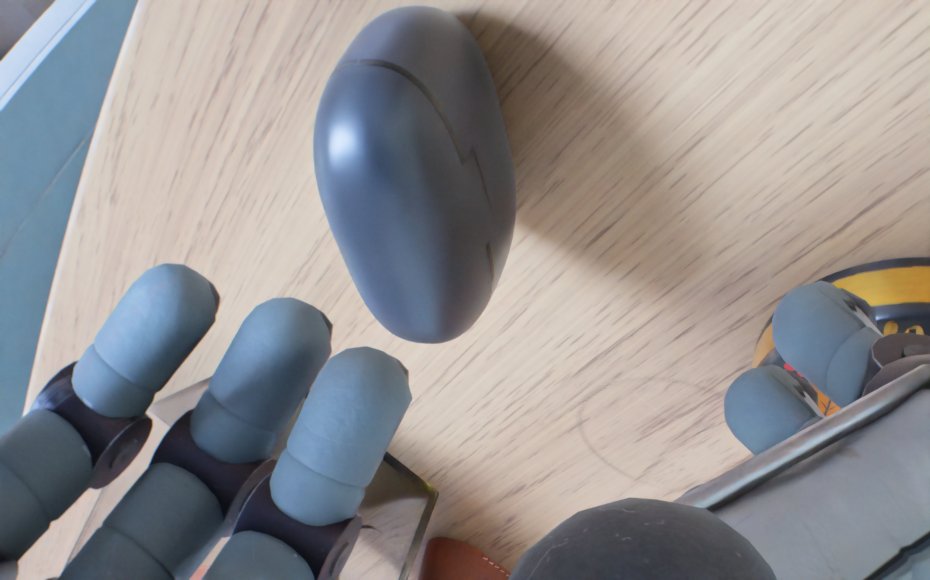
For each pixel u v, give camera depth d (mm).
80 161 864
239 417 155
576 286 268
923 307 224
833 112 207
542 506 362
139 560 145
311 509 147
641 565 74
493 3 203
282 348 153
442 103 187
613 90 215
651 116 218
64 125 830
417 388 321
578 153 231
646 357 284
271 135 245
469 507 374
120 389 149
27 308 840
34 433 144
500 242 220
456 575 390
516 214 251
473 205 203
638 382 294
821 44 194
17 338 835
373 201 184
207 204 271
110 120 251
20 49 780
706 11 194
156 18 220
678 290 260
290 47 221
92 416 149
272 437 159
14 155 773
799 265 244
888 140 209
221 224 277
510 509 368
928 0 180
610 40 205
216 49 225
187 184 266
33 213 815
